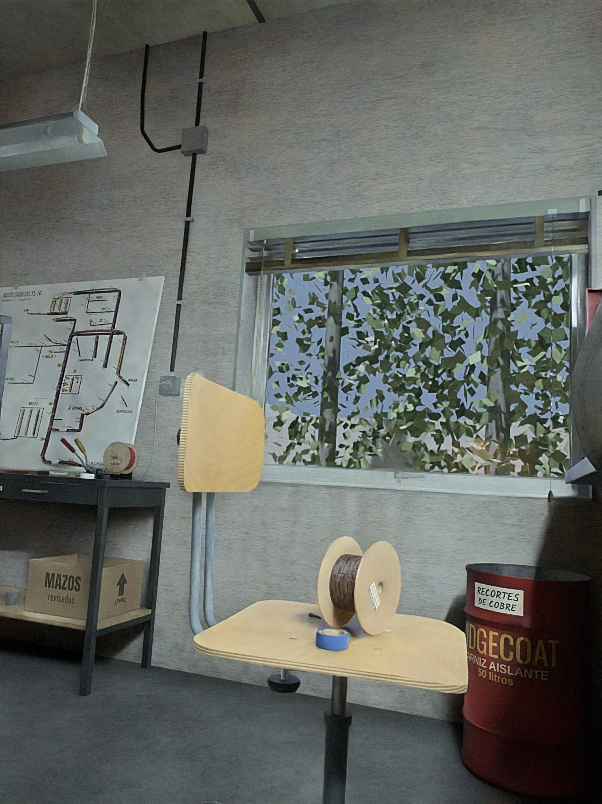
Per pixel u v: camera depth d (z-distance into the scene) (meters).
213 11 2.908
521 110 2.460
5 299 3.233
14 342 3.121
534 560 2.213
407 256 2.529
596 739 2.071
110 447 2.577
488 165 2.475
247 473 1.133
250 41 2.963
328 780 0.893
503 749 1.760
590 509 2.174
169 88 3.094
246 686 2.479
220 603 2.608
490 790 1.732
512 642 1.786
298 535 2.531
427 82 2.617
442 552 2.326
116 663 2.676
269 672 2.492
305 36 2.859
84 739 1.902
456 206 2.497
